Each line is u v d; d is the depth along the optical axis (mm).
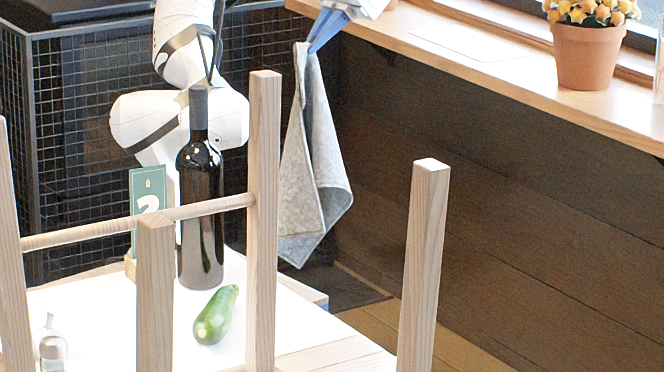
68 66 4108
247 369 2167
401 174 4172
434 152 4027
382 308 4237
